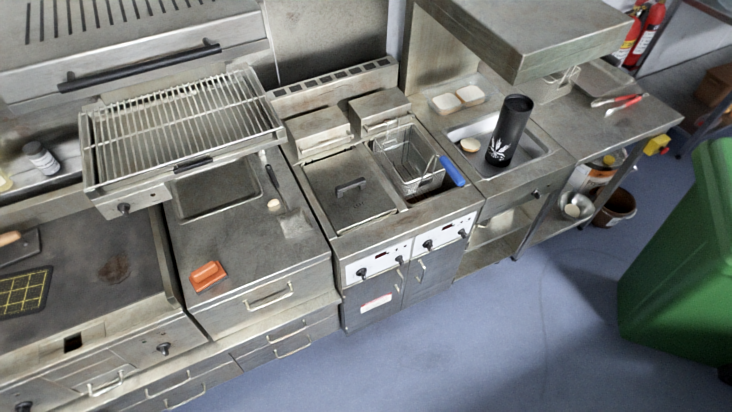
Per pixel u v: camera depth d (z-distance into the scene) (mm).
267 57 1665
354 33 1757
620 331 2076
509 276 2319
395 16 1786
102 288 1339
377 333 2136
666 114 1786
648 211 2572
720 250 1343
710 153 1564
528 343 2088
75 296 1324
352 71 1739
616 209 2527
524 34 1186
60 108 1463
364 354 2072
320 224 1476
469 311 2198
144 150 1293
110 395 1416
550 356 2047
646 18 2442
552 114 1801
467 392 1953
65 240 1457
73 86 867
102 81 884
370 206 1498
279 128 1286
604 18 1230
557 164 1621
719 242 1359
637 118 1774
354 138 1736
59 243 1450
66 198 1473
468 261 2193
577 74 1816
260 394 1967
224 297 1324
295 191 1565
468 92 1862
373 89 1818
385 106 1697
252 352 1744
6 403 1232
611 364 2017
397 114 1721
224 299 1333
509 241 2237
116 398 1416
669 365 2009
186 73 1409
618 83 1923
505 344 2087
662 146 1827
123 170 1242
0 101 1364
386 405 1926
